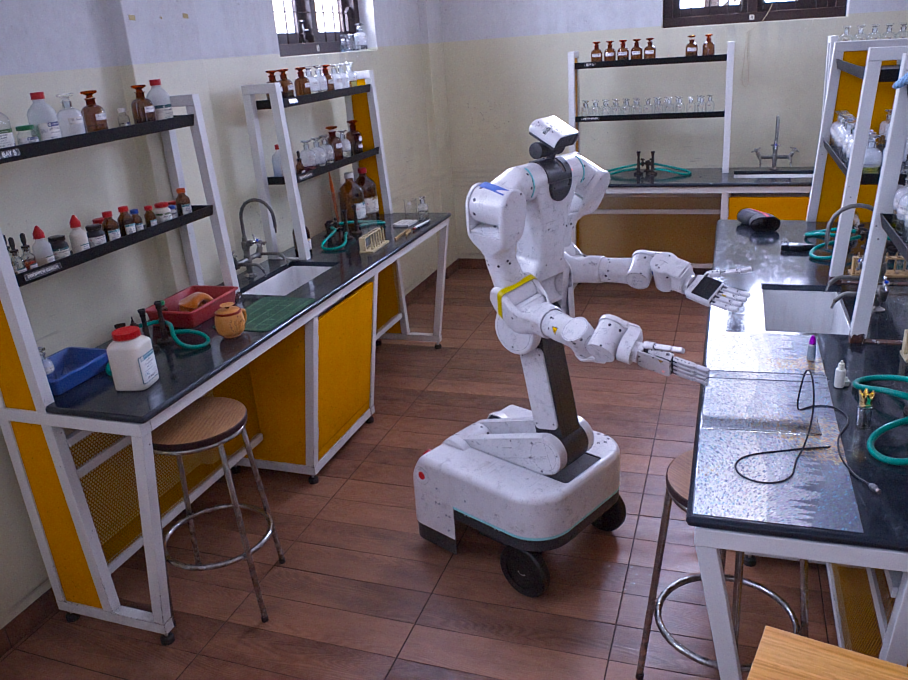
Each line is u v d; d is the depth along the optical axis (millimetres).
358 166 4322
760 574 2494
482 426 2808
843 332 2431
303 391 3086
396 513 2990
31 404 2201
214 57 3233
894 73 2411
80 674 2293
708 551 1469
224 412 2407
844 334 2409
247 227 3531
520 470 2494
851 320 2332
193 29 3004
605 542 2720
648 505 2911
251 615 2495
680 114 4800
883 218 1978
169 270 2983
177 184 2916
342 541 2843
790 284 2693
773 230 3395
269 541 2875
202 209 2837
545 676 2164
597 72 5302
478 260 6099
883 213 2021
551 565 2624
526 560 2419
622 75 5255
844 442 1667
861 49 3196
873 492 1483
